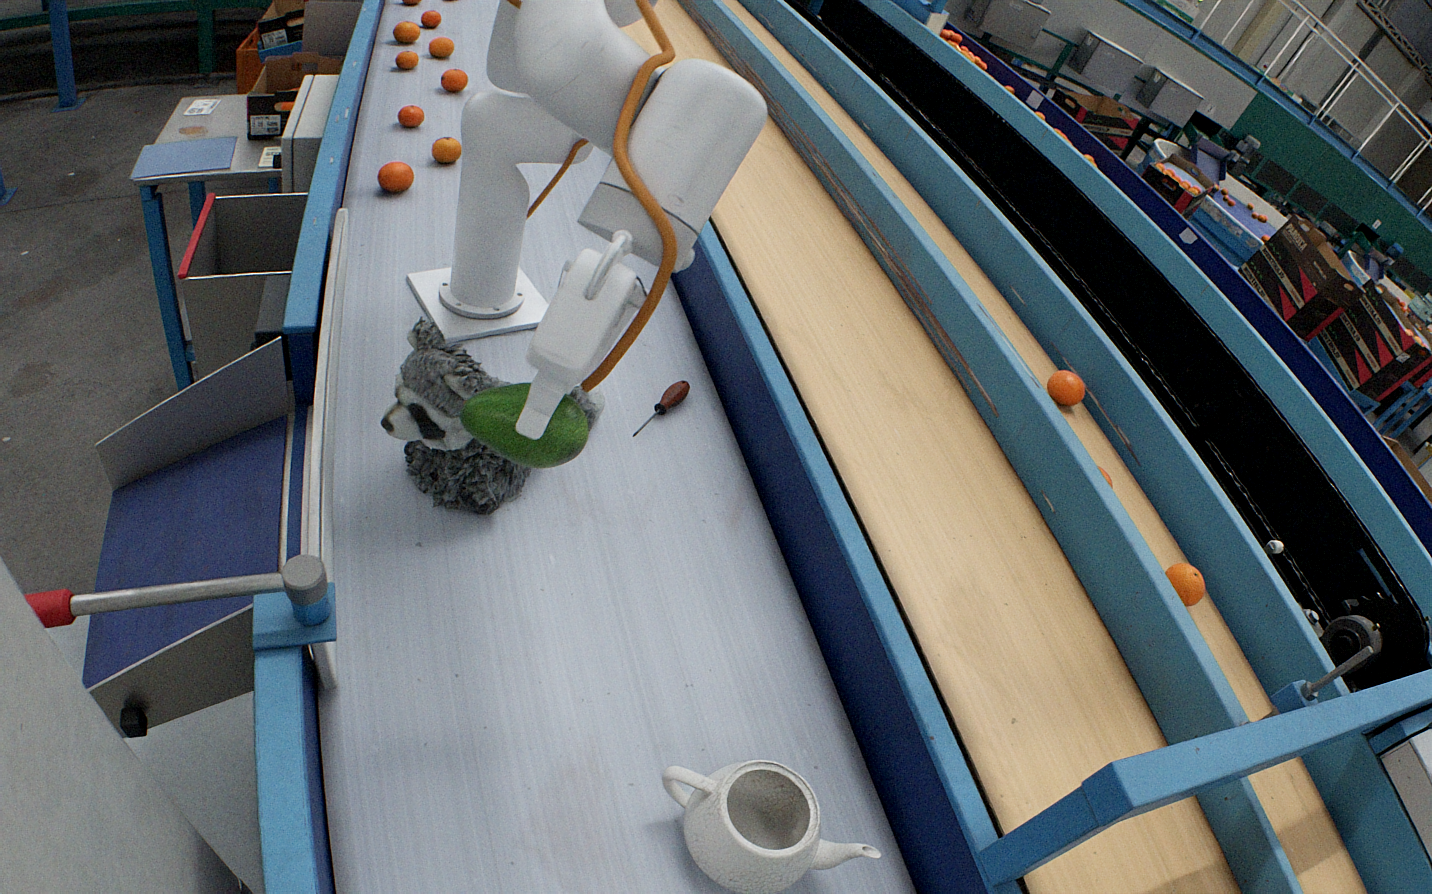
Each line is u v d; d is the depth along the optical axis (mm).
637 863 711
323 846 584
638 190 414
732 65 1611
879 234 1225
